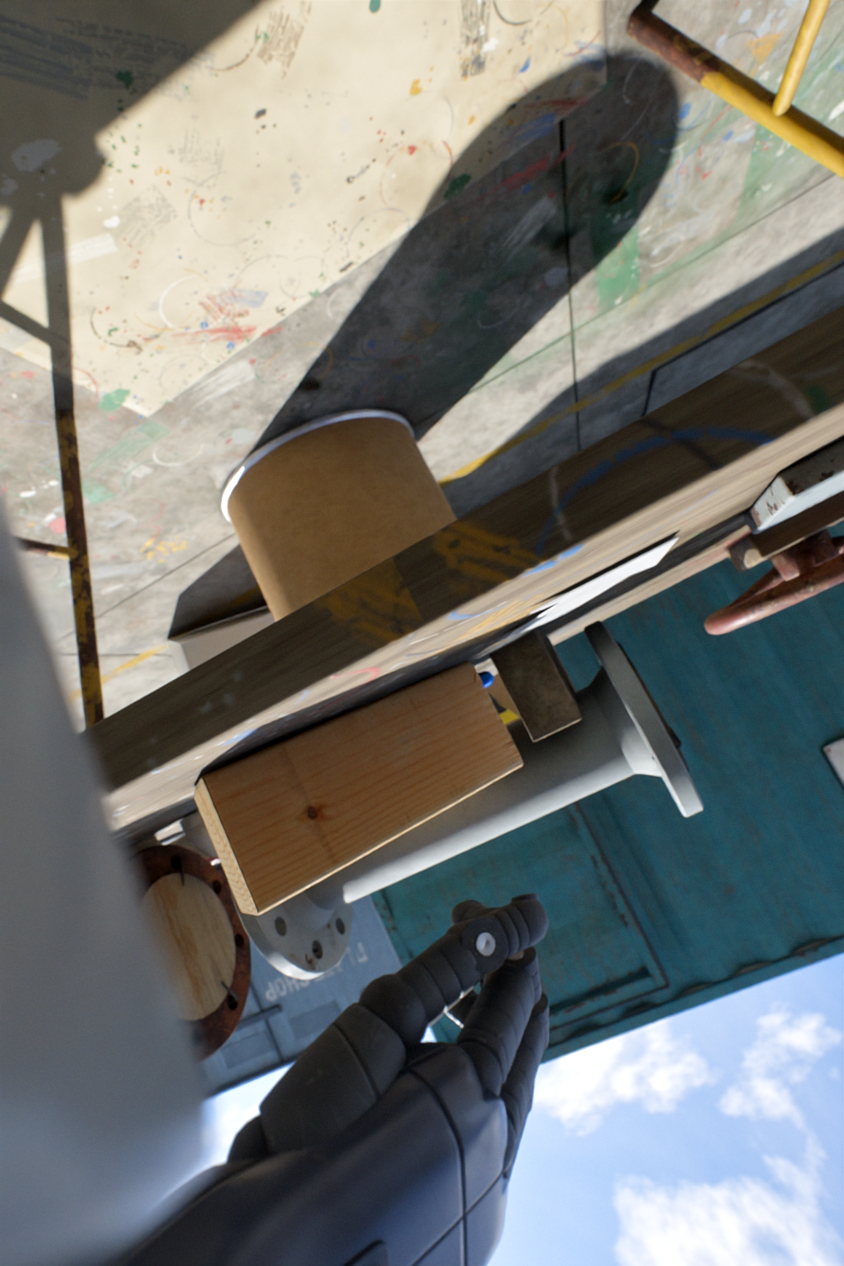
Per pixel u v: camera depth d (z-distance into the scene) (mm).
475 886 3085
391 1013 183
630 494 258
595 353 1867
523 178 1093
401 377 1507
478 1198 170
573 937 2971
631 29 915
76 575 1073
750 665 2917
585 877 2976
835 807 2799
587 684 3113
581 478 263
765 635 2938
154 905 650
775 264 1861
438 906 3120
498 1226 177
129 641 2313
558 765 546
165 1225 143
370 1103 165
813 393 243
